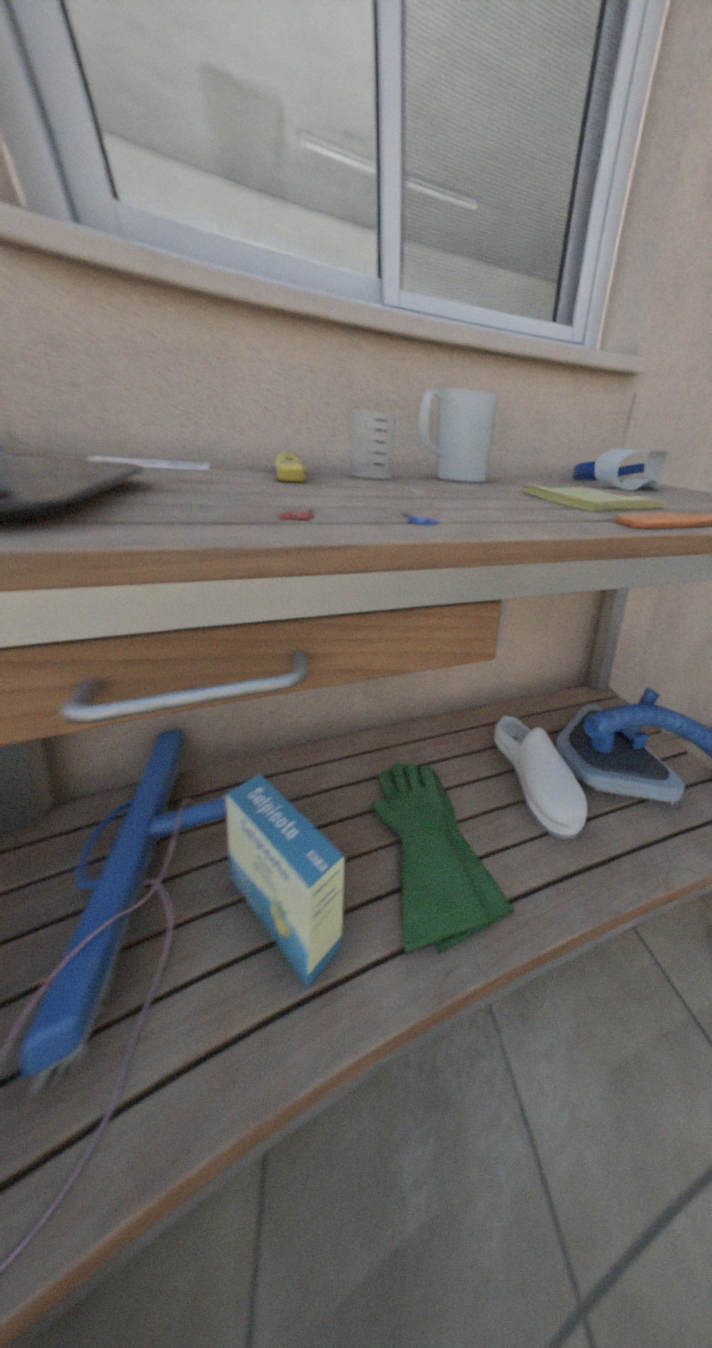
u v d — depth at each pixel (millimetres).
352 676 356
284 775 793
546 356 812
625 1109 693
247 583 292
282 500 427
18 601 251
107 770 773
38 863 647
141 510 337
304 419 714
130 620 273
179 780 773
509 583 380
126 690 293
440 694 1012
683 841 740
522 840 710
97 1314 569
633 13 867
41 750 699
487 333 755
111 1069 475
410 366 754
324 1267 581
